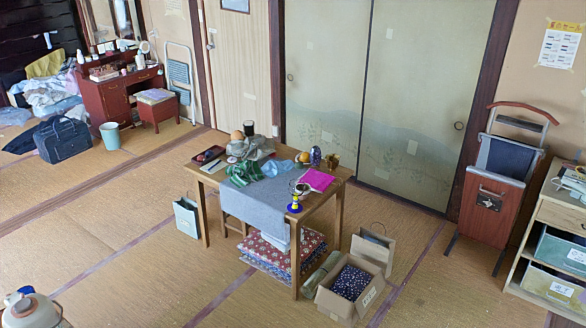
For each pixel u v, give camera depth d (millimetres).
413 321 2487
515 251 2996
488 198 2542
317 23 3270
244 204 2392
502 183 2382
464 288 2705
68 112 4543
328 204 3448
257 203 2318
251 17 3582
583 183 2257
